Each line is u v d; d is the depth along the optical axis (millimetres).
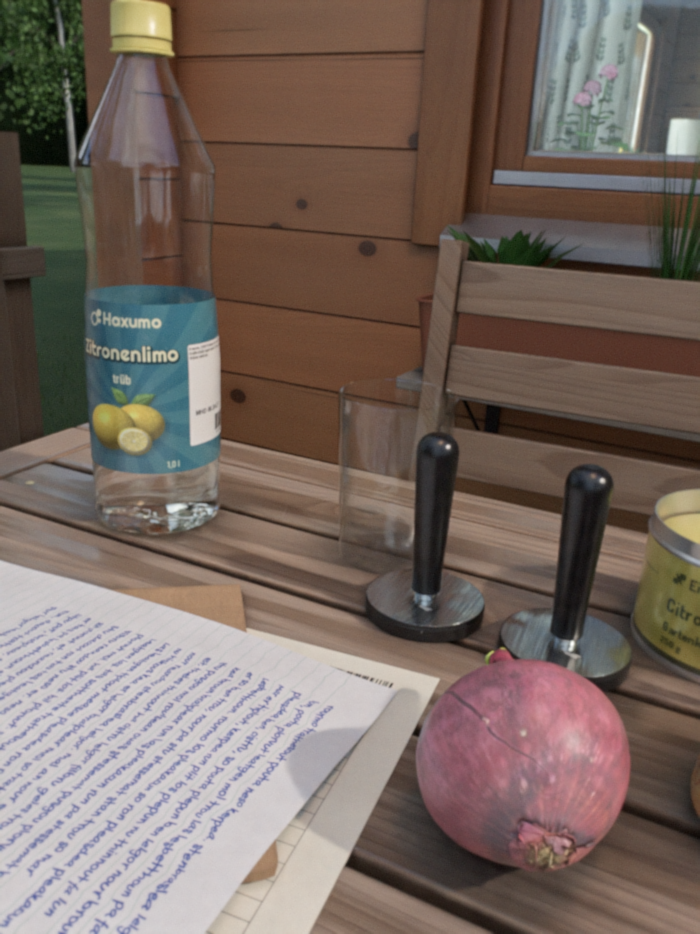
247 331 1952
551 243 1501
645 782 339
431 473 422
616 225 1505
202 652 402
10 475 631
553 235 1519
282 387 1948
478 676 290
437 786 278
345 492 623
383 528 564
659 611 419
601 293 938
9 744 333
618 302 932
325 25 1647
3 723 344
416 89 1595
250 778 321
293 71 1709
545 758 261
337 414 1894
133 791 310
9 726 343
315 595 475
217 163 1861
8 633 410
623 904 282
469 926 271
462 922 272
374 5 1588
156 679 378
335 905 276
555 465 987
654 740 364
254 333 1943
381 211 1701
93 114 1817
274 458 687
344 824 310
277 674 390
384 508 597
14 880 269
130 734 342
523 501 1729
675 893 287
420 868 292
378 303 1764
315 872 288
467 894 283
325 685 387
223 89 1800
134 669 385
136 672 382
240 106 1792
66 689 368
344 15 1623
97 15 1739
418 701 383
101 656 394
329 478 649
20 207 1932
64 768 321
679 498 459
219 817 300
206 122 1845
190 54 1816
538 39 1513
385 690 389
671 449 1552
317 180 1752
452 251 994
